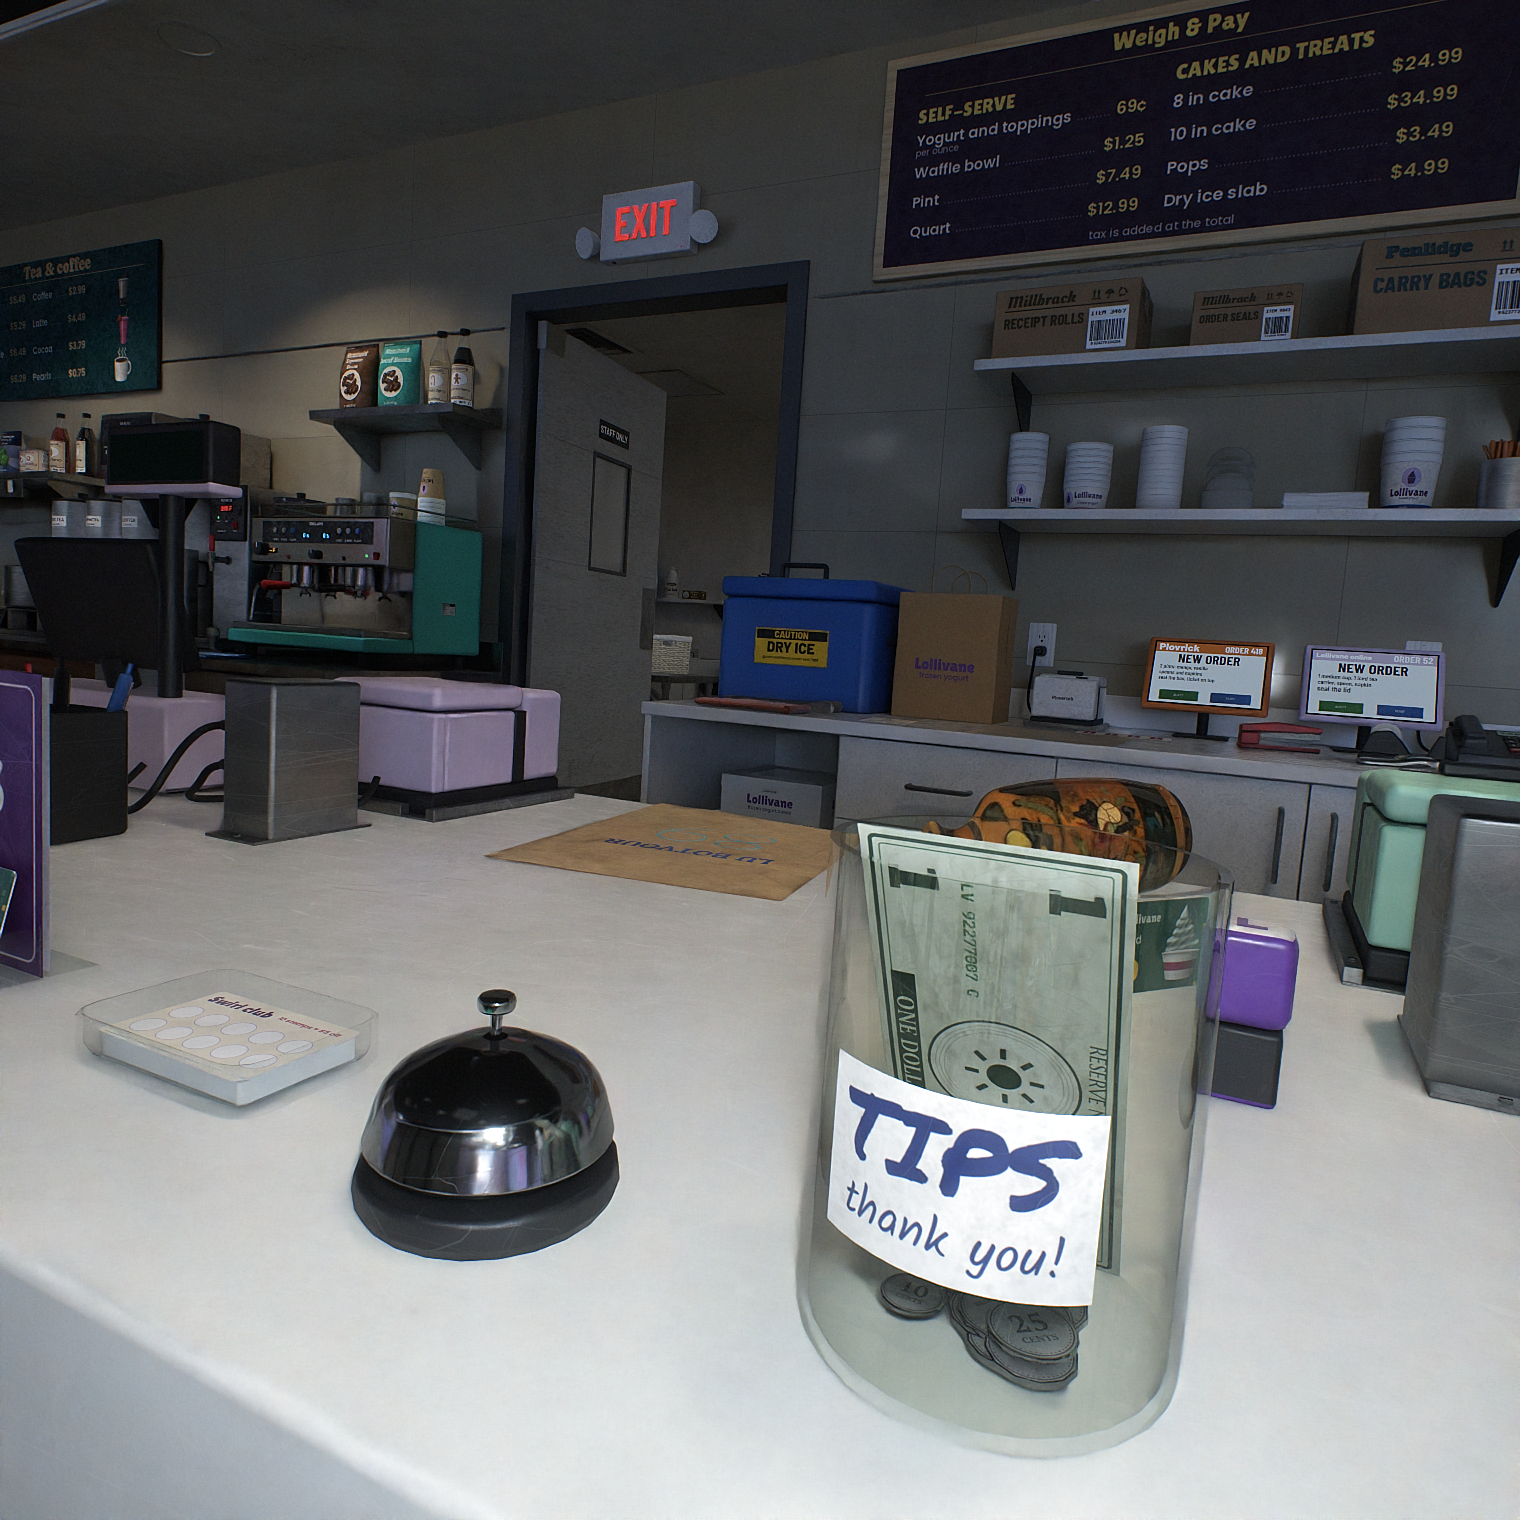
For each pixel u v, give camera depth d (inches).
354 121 135.02
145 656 41.27
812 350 116.16
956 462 109.58
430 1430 9.21
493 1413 9.46
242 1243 11.76
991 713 93.48
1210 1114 16.89
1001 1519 8.66
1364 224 90.93
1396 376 91.51
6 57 124.65
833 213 114.11
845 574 115.95
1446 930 18.46
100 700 40.30
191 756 39.68
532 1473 8.82
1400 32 88.92
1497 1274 12.79
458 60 118.82
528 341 134.17
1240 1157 15.45
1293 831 71.63
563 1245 12.13
